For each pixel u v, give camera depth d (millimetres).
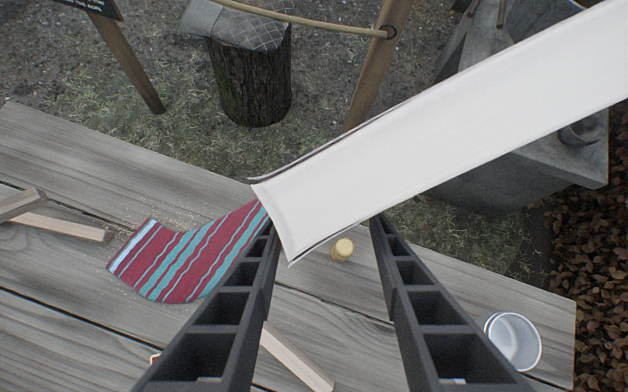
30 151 482
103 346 402
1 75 1523
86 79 1552
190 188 482
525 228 1466
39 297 415
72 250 438
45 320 407
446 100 87
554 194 1538
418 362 62
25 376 385
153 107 1464
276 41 1089
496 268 1391
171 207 470
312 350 419
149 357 402
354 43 1766
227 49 1114
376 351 425
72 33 1639
